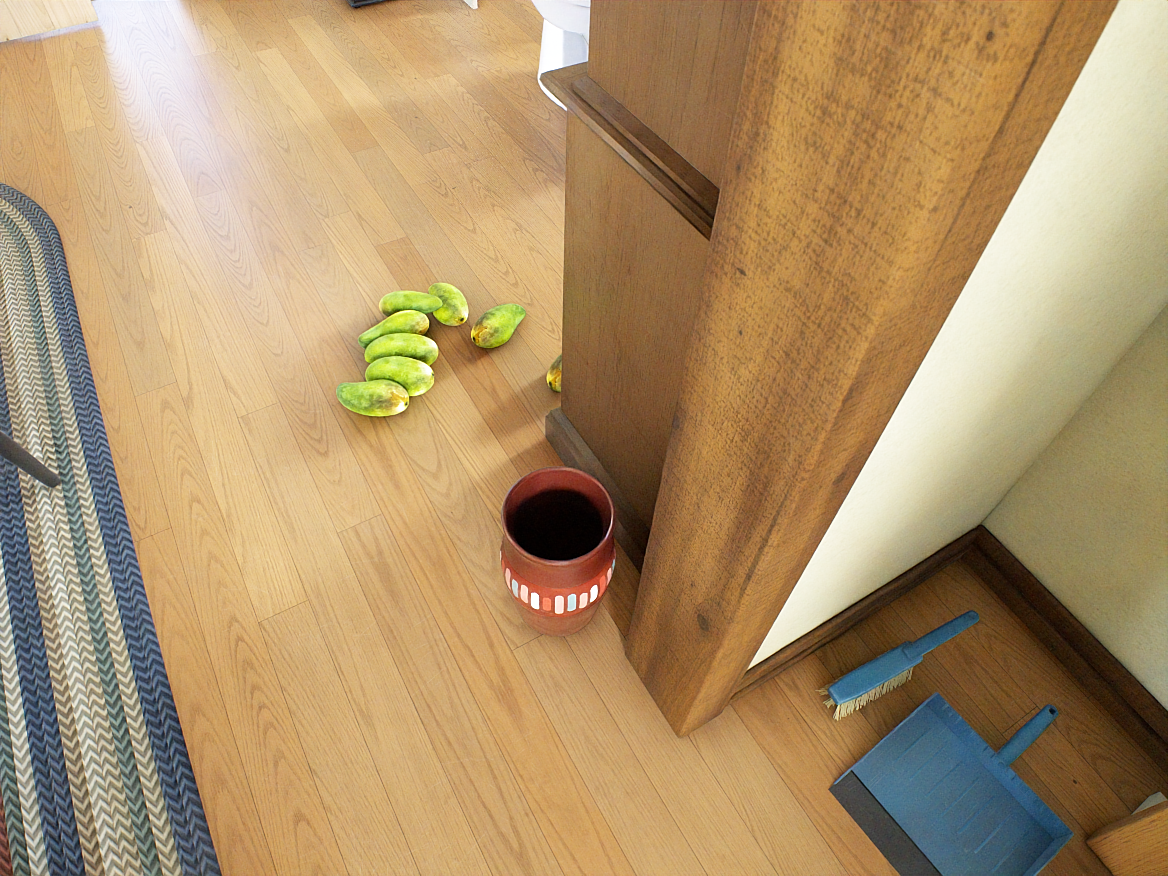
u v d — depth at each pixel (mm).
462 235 1800
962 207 387
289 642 1174
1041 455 1093
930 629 1221
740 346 566
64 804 1011
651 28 702
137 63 2280
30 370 1494
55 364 1505
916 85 350
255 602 1213
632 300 953
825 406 505
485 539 1299
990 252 495
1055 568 1147
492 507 1339
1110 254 626
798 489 575
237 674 1140
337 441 1416
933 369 596
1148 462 950
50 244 1736
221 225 1799
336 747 1080
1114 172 508
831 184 423
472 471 1384
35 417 1423
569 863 999
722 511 696
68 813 1005
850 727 1121
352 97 2178
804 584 890
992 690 1161
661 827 1030
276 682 1135
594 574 1039
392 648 1175
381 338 1495
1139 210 588
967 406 719
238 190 1887
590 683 1151
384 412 1423
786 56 414
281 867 983
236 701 1115
